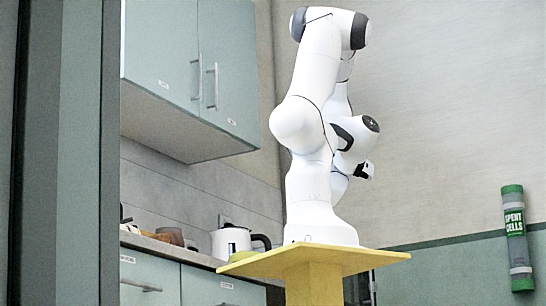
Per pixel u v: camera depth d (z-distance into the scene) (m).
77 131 0.871
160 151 3.292
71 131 0.863
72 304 0.821
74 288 0.827
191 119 3.003
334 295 2.245
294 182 2.308
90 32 0.915
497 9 3.822
